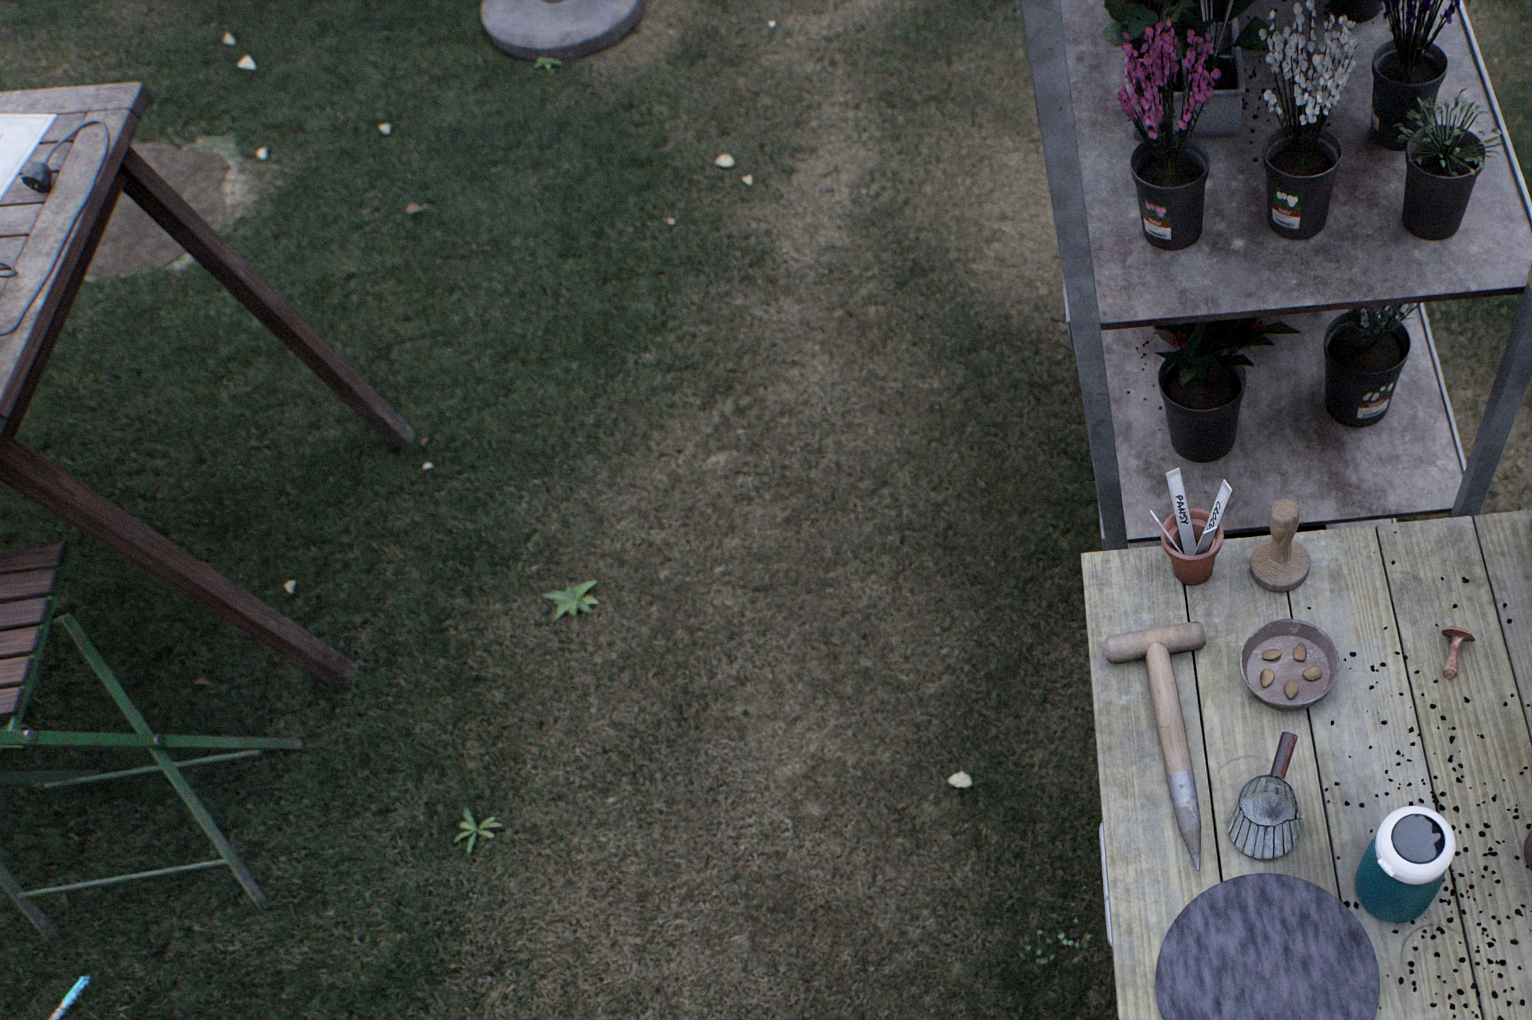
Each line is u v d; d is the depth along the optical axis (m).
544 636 2.103
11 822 1.951
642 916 1.874
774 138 2.710
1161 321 1.130
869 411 2.349
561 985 1.830
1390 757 1.060
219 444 2.320
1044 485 2.259
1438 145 1.138
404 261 2.537
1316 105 1.027
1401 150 1.228
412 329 2.439
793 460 2.288
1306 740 1.068
